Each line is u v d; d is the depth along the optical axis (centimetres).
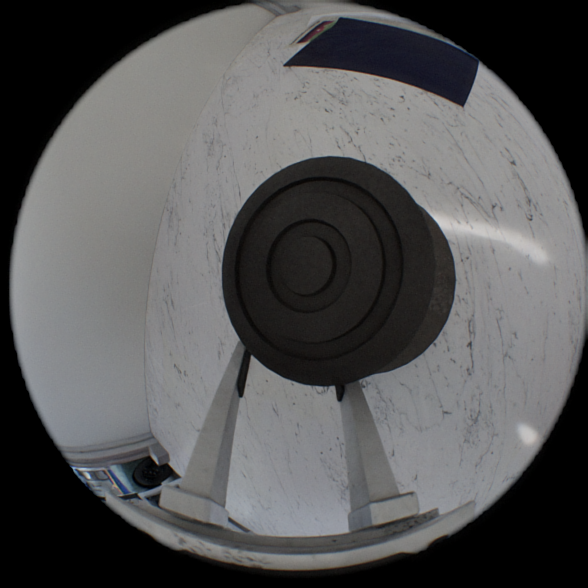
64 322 22.3
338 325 9.1
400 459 16.4
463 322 15.1
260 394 24.1
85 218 23.0
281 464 22.6
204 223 29.3
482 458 12.0
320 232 9.9
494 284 13.8
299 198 10.1
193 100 30.9
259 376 24.2
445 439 14.7
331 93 20.8
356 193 9.1
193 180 31.6
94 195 23.2
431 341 14.6
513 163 11.8
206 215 29.2
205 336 28.5
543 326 10.9
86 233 23.9
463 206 15.1
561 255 9.5
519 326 12.4
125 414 34.3
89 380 26.9
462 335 15.1
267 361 10.7
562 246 9.3
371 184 8.6
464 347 14.9
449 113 14.6
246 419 25.1
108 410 30.4
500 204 13.2
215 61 28.8
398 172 17.8
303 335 9.9
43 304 17.9
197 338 29.3
